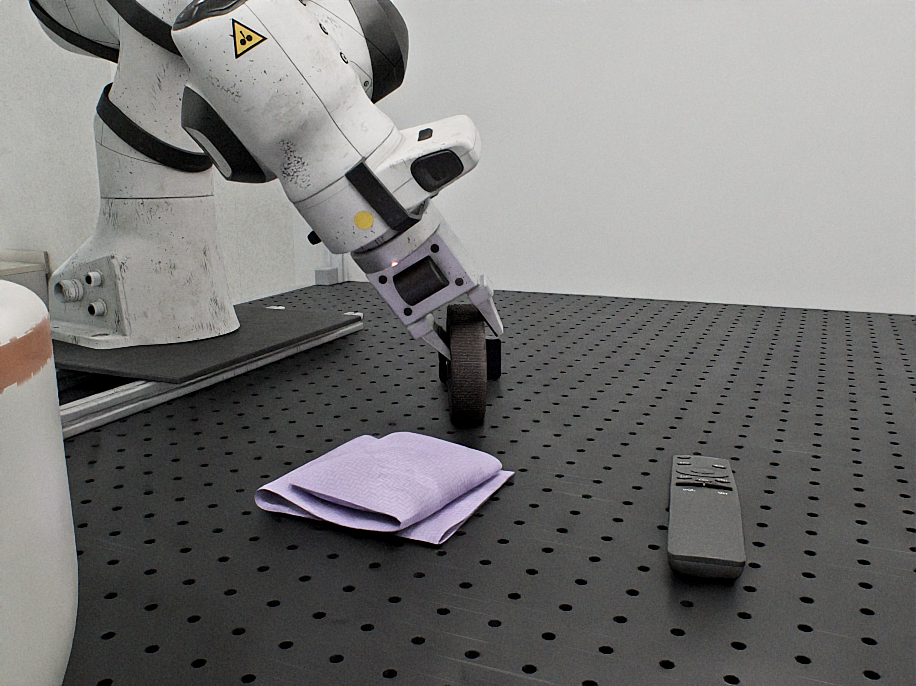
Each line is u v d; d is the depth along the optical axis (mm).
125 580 405
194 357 748
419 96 1269
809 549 430
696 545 396
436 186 532
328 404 694
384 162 526
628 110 1144
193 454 577
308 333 847
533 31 1177
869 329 966
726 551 391
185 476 537
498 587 395
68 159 2271
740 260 1122
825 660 336
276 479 531
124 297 789
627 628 360
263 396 716
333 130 513
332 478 464
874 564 414
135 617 372
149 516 482
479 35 1211
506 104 1215
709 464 521
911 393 707
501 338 936
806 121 1056
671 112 1121
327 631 360
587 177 1186
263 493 487
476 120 1239
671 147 1130
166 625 365
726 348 878
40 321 230
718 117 1098
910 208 1027
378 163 526
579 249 1212
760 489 508
